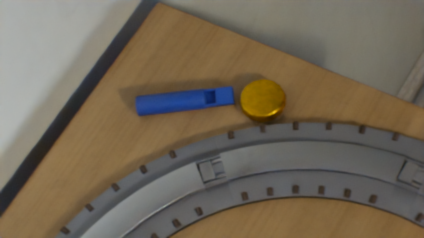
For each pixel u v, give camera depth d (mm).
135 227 518
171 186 523
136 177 534
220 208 517
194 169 526
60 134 594
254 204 520
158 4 598
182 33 584
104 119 562
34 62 538
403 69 1297
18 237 533
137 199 523
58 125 587
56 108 578
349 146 518
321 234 505
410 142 517
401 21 1188
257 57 566
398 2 1141
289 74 557
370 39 1101
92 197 538
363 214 507
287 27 857
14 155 559
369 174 508
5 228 537
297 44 898
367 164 511
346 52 1041
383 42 1155
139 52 582
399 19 1176
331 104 543
